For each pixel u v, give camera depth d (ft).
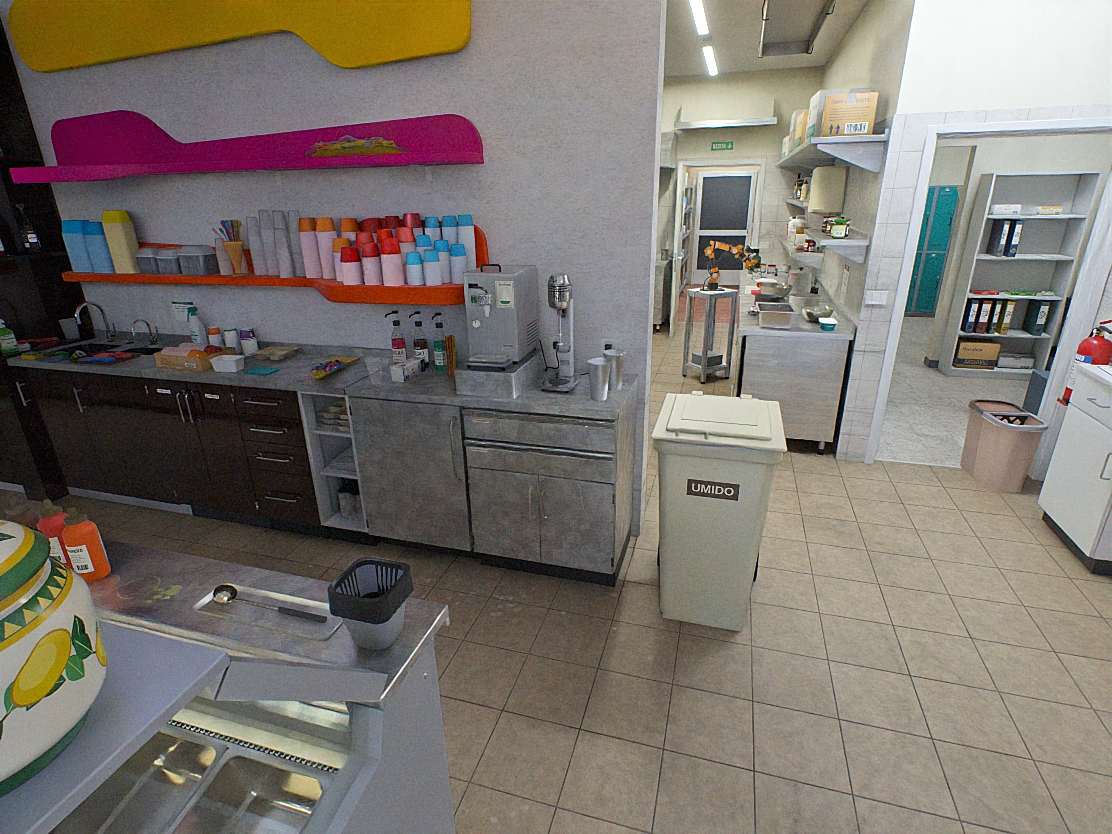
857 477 12.861
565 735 6.900
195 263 10.840
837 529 10.929
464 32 8.419
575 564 9.236
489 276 8.549
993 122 10.719
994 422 11.857
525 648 8.227
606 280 9.366
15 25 10.546
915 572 9.674
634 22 8.030
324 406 10.331
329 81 9.546
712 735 6.864
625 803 6.122
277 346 11.565
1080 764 6.437
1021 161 17.808
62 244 12.335
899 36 11.436
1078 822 5.855
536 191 9.199
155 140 10.705
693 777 6.379
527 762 6.583
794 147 17.336
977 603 8.933
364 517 10.279
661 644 8.251
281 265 10.854
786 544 10.501
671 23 16.675
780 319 13.314
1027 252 18.459
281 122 10.036
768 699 7.331
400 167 9.703
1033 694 7.328
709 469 7.571
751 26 17.149
